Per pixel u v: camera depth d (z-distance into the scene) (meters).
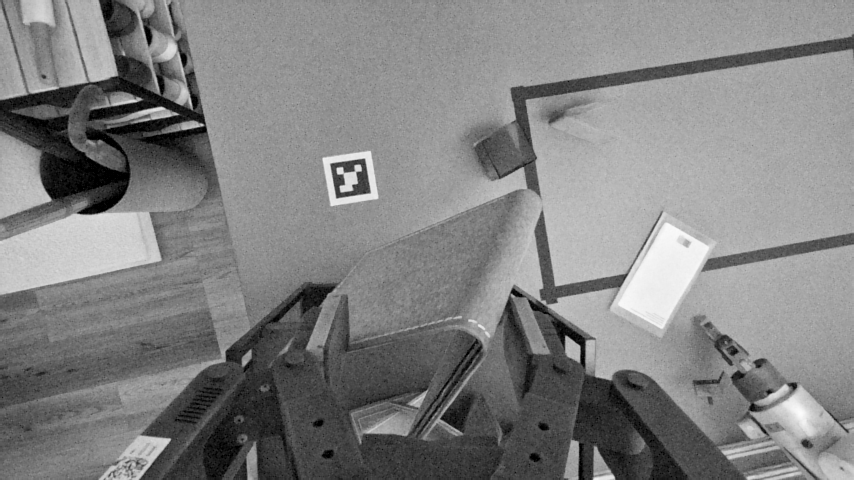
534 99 0.889
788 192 0.939
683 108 0.910
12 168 1.078
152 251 1.573
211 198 1.617
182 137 1.561
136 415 1.661
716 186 0.928
